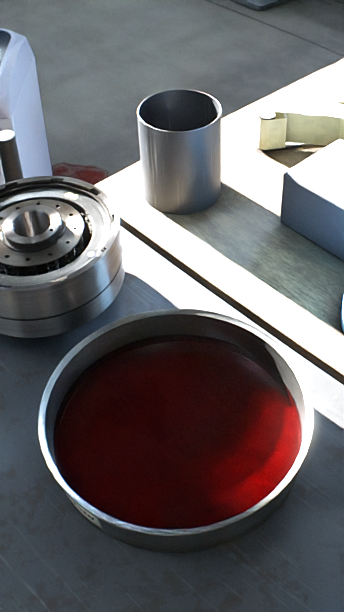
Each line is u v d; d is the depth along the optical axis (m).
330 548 0.534
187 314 0.663
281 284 0.772
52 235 0.664
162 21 3.343
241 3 3.548
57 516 0.535
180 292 0.751
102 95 2.748
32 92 1.884
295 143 0.987
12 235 0.657
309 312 0.742
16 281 0.629
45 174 2.059
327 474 0.590
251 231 0.838
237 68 2.992
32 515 0.532
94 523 0.521
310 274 0.788
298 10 3.549
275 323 0.726
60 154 2.411
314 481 0.584
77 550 0.513
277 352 0.636
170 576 0.505
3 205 0.714
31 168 1.864
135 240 0.811
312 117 0.957
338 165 0.827
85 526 0.531
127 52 3.059
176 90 0.853
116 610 0.477
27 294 0.614
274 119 0.938
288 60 3.084
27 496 0.545
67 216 0.700
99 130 2.546
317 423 0.632
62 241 0.670
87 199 0.732
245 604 0.491
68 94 2.741
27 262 0.643
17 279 0.631
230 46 3.160
